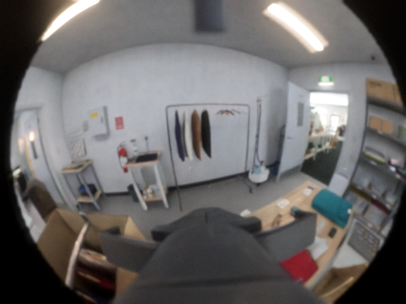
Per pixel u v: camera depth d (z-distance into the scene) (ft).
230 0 1.578
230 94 6.176
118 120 4.685
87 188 3.653
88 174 4.637
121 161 4.834
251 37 3.831
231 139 7.058
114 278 0.751
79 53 1.770
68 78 2.445
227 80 5.864
